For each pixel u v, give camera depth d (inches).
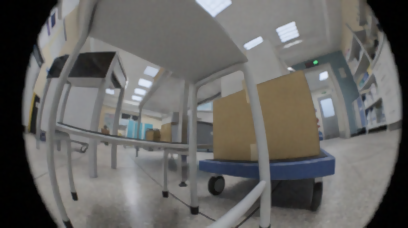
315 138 9.13
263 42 16.10
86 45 58.48
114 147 26.84
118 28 5.86
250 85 10.12
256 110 9.35
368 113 28.46
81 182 8.62
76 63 13.96
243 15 78.14
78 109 30.63
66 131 3.77
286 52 107.00
